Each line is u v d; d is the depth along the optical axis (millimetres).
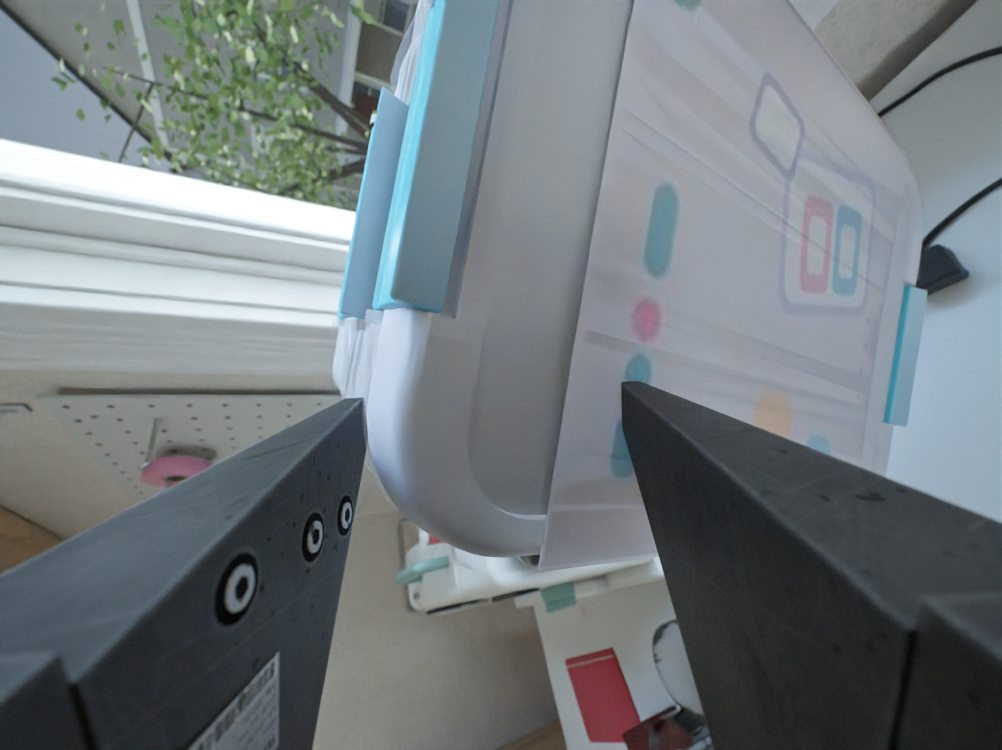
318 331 484
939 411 327
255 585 55
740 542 55
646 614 580
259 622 55
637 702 588
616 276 101
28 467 636
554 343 95
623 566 488
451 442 81
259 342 481
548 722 1299
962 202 320
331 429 83
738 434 69
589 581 578
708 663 66
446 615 1345
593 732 662
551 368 95
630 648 603
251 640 53
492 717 1244
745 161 125
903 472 344
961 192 320
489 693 1275
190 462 624
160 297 415
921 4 338
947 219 323
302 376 596
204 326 435
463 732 1194
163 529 51
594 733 660
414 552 655
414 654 1248
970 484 310
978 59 313
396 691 1181
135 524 53
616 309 102
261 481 62
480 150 85
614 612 635
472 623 1365
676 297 113
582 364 97
